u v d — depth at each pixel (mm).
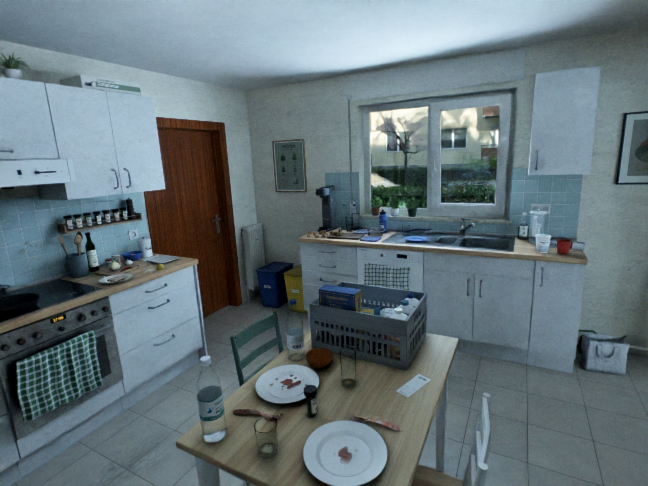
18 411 1920
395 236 3428
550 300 2641
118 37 2278
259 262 4409
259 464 1121
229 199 4053
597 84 2460
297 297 3978
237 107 4093
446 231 3440
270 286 4123
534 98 2645
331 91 3709
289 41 2508
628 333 2948
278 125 4086
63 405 2113
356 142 3697
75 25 2056
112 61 2788
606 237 2884
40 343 2011
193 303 2954
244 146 4235
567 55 2764
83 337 2126
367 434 1198
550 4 2069
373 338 1615
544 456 2009
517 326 2785
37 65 2405
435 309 3063
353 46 2690
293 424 1283
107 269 2695
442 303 3024
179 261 2886
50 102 2195
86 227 2700
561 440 2113
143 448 2198
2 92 1992
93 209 2778
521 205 3118
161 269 2682
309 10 1997
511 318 2793
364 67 3347
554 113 2605
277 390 1468
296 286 3944
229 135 4009
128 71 2954
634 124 2656
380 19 2179
